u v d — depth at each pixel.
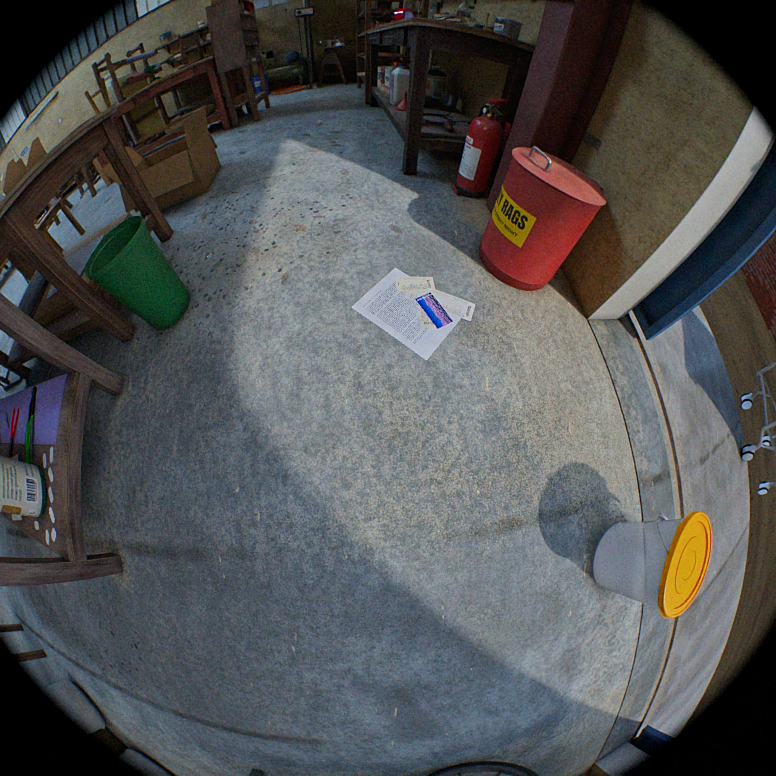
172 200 1.046
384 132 1.365
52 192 0.243
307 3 0.930
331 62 1.876
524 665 0.420
